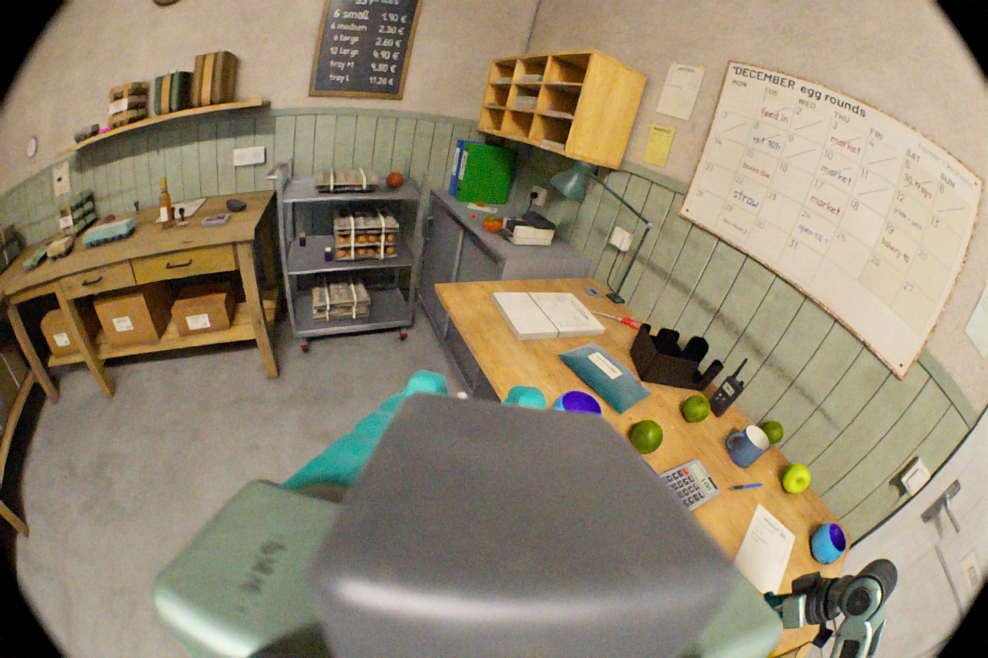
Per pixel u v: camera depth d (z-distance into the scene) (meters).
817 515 0.515
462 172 1.585
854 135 0.395
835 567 0.375
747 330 0.807
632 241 1.157
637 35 0.887
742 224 0.767
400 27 1.150
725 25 0.586
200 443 1.008
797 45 0.423
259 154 1.221
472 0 1.177
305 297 1.777
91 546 0.362
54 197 0.509
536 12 1.341
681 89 0.822
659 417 0.745
